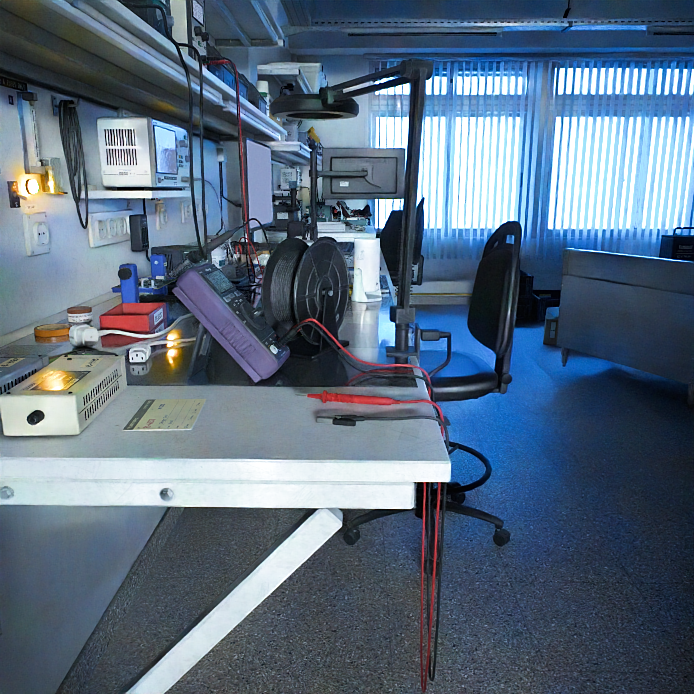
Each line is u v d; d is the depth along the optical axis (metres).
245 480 0.637
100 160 1.467
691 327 3.633
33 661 1.413
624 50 6.303
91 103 1.549
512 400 3.889
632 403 3.837
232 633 1.850
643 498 2.659
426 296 7.103
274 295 1.003
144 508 2.138
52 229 1.353
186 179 1.684
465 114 6.721
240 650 1.782
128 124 1.445
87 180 1.524
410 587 2.064
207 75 1.469
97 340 1.073
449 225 6.871
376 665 1.726
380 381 0.881
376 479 0.632
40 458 0.635
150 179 1.474
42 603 1.452
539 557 2.233
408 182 0.964
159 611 1.945
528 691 1.637
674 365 3.756
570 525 2.445
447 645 1.802
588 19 4.843
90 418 0.715
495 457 3.064
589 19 4.843
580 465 2.976
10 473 0.638
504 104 6.652
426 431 0.705
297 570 2.155
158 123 1.496
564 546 2.302
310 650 1.782
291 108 1.263
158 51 1.188
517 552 2.263
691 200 6.719
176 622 1.896
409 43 6.211
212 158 2.803
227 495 0.639
